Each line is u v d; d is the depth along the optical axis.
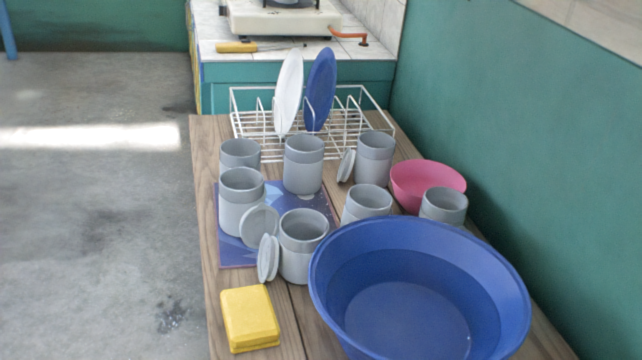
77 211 2.231
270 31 1.565
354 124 1.454
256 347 0.818
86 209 2.247
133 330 1.739
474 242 0.887
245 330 0.808
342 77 1.561
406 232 0.924
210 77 1.467
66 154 2.593
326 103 1.326
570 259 0.914
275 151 1.336
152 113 3.030
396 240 0.925
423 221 0.922
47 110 2.954
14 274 1.902
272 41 1.602
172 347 1.695
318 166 1.141
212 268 0.964
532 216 1.007
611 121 0.809
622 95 0.786
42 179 2.402
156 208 2.294
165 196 2.372
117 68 3.527
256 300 0.861
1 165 2.468
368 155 1.171
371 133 1.227
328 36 1.646
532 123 0.991
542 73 0.956
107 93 3.198
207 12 1.793
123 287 1.894
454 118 1.271
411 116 1.506
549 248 0.965
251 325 0.817
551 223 0.956
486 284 0.861
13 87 3.159
